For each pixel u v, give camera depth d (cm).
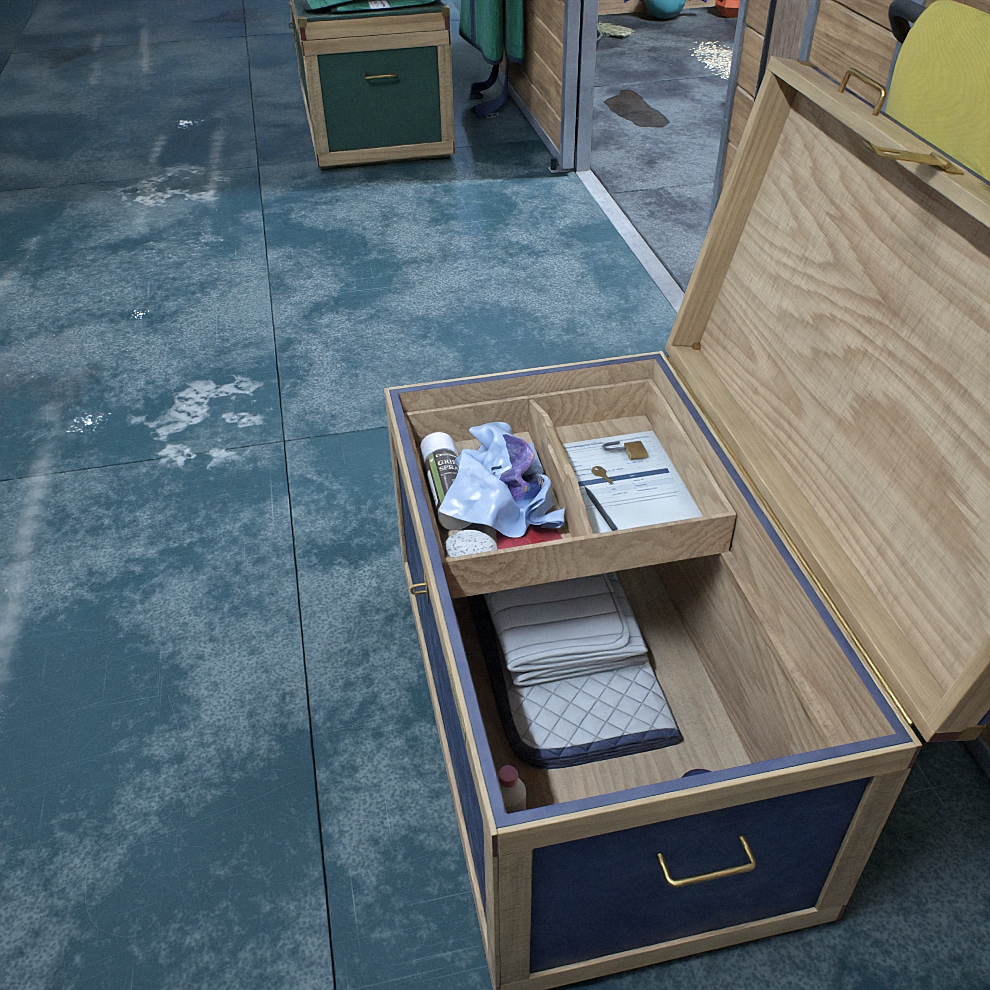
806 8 197.0
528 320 288.9
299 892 154.9
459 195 357.6
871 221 137.7
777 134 159.7
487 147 392.9
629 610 180.8
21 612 201.8
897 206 132.7
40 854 160.4
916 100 133.1
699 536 157.2
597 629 174.9
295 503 226.9
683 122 408.7
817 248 149.6
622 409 187.9
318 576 208.6
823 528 145.4
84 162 386.2
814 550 140.5
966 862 157.3
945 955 146.1
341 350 277.5
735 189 164.6
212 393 261.9
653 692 174.5
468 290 303.2
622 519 166.7
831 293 146.0
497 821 110.5
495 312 292.7
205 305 298.2
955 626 120.9
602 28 504.6
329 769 172.1
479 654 185.8
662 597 196.5
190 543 217.0
